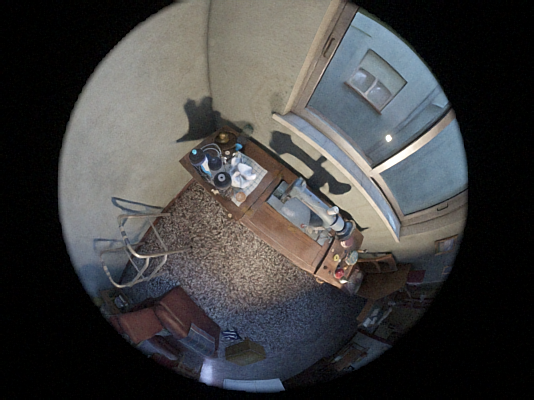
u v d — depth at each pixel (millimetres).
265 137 756
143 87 260
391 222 469
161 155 712
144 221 863
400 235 446
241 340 685
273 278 1143
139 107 324
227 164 699
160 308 378
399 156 313
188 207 1247
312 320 930
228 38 264
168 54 215
